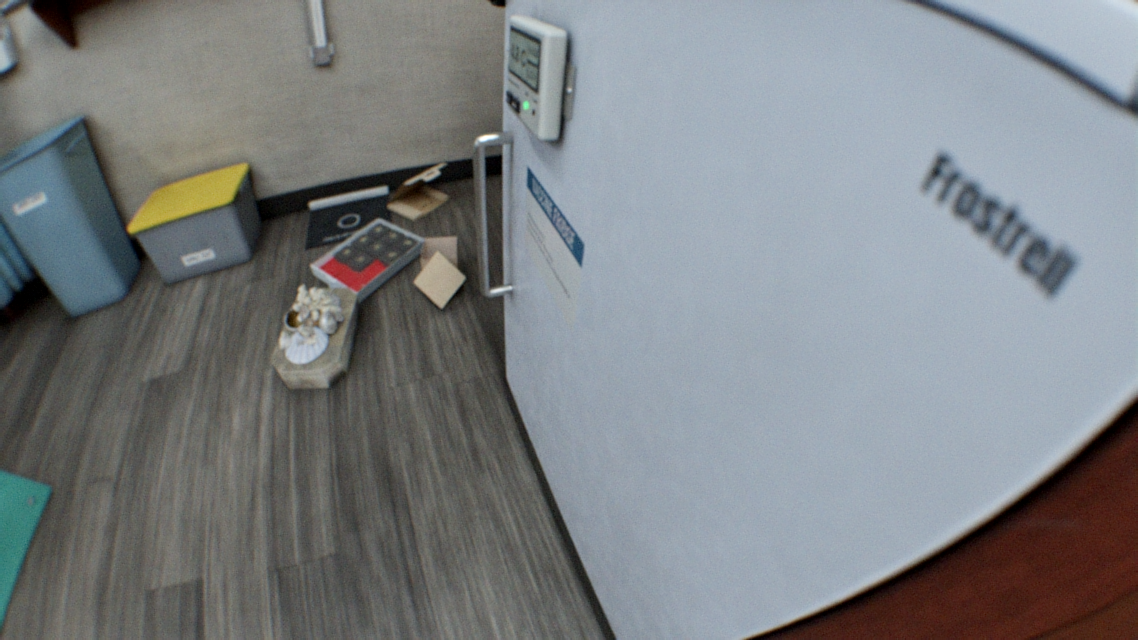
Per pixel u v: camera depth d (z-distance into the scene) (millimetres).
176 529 561
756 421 191
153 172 946
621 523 393
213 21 803
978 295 88
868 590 195
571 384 442
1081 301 60
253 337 916
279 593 549
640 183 240
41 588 361
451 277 1042
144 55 730
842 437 144
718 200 184
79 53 586
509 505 739
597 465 421
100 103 712
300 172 1253
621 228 274
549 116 306
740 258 180
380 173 1411
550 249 411
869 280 123
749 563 214
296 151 1200
